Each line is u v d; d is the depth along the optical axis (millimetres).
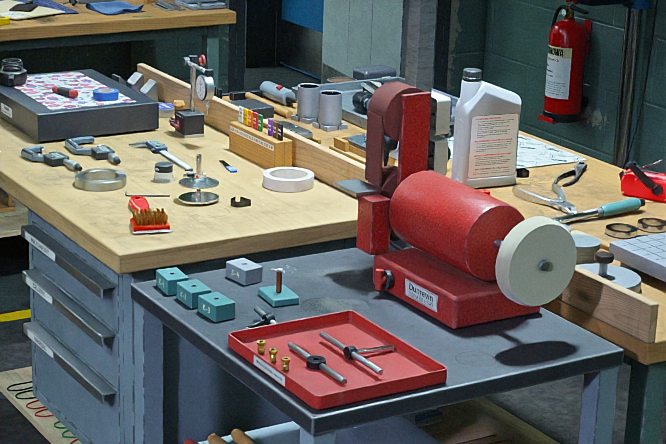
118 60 5984
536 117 6610
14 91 3819
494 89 3491
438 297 2742
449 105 3139
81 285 3229
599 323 2790
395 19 6872
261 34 8740
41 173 3409
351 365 2551
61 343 3369
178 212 3175
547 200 3428
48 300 3317
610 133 6225
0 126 3778
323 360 2533
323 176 3410
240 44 6230
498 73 6794
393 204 2869
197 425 3218
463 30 6772
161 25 5193
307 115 4064
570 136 6437
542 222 2608
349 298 2853
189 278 2927
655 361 2709
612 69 6167
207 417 3226
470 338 2687
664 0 5872
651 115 6012
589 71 6285
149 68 4111
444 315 2733
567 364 2604
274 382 2484
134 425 3085
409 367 2551
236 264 2917
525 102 6660
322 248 3201
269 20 8742
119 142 3673
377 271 2848
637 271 3044
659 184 3477
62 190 3294
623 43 5832
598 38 6214
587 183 3616
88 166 3472
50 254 3272
